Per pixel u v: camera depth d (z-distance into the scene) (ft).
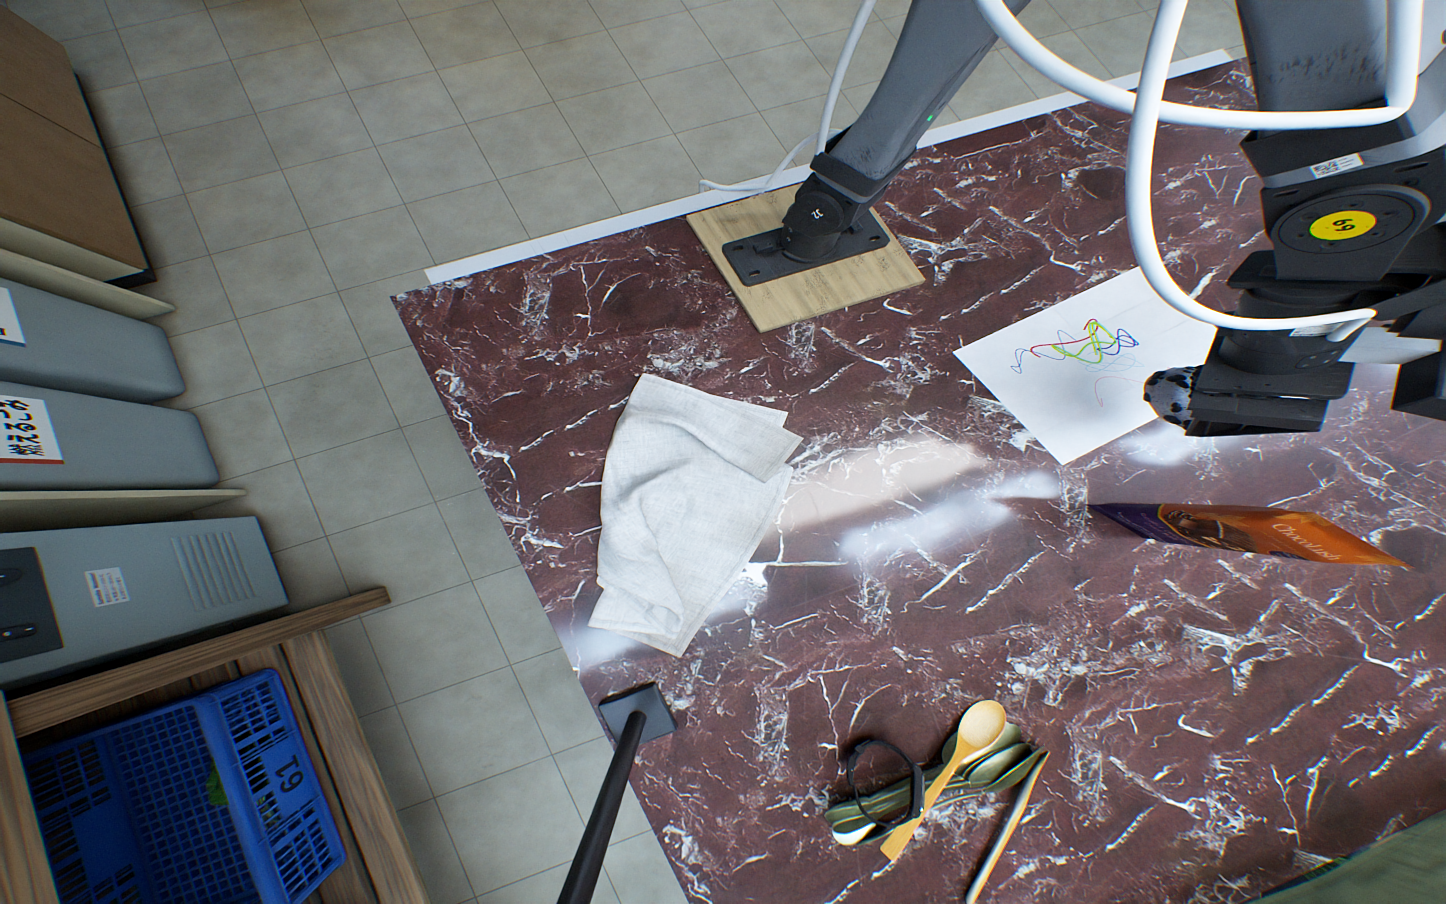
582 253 1.849
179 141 4.825
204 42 5.074
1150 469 1.721
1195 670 1.585
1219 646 1.602
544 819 3.682
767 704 1.538
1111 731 1.542
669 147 4.929
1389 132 0.633
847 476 1.693
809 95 5.095
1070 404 1.764
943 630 1.595
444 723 3.803
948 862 1.458
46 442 3.127
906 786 1.473
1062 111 2.029
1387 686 1.587
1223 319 0.717
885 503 1.677
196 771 3.082
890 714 1.539
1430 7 0.577
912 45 0.870
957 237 1.896
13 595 2.488
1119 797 1.504
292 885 2.916
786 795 1.486
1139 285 1.869
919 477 1.698
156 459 3.731
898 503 1.677
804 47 5.222
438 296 1.800
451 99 4.993
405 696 3.837
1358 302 0.874
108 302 4.108
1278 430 1.185
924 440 1.726
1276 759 1.536
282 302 4.497
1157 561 1.655
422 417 4.301
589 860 0.900
